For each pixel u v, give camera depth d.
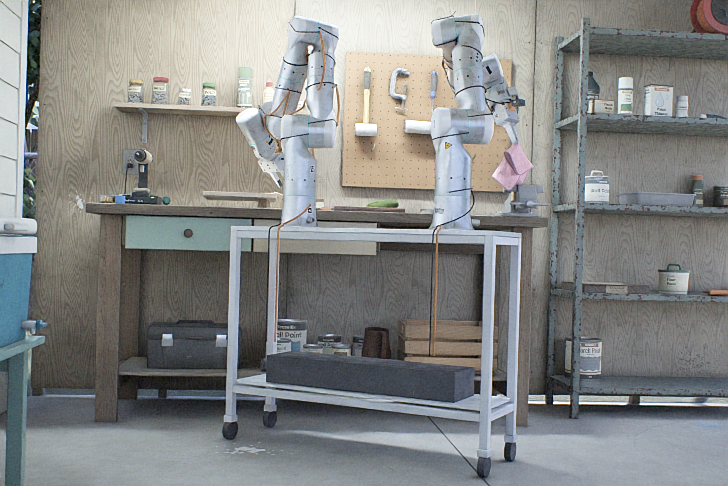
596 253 4.464
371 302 4.361
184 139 4.277
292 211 3.388
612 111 4.087
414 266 4.380
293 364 3.339
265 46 4.311
